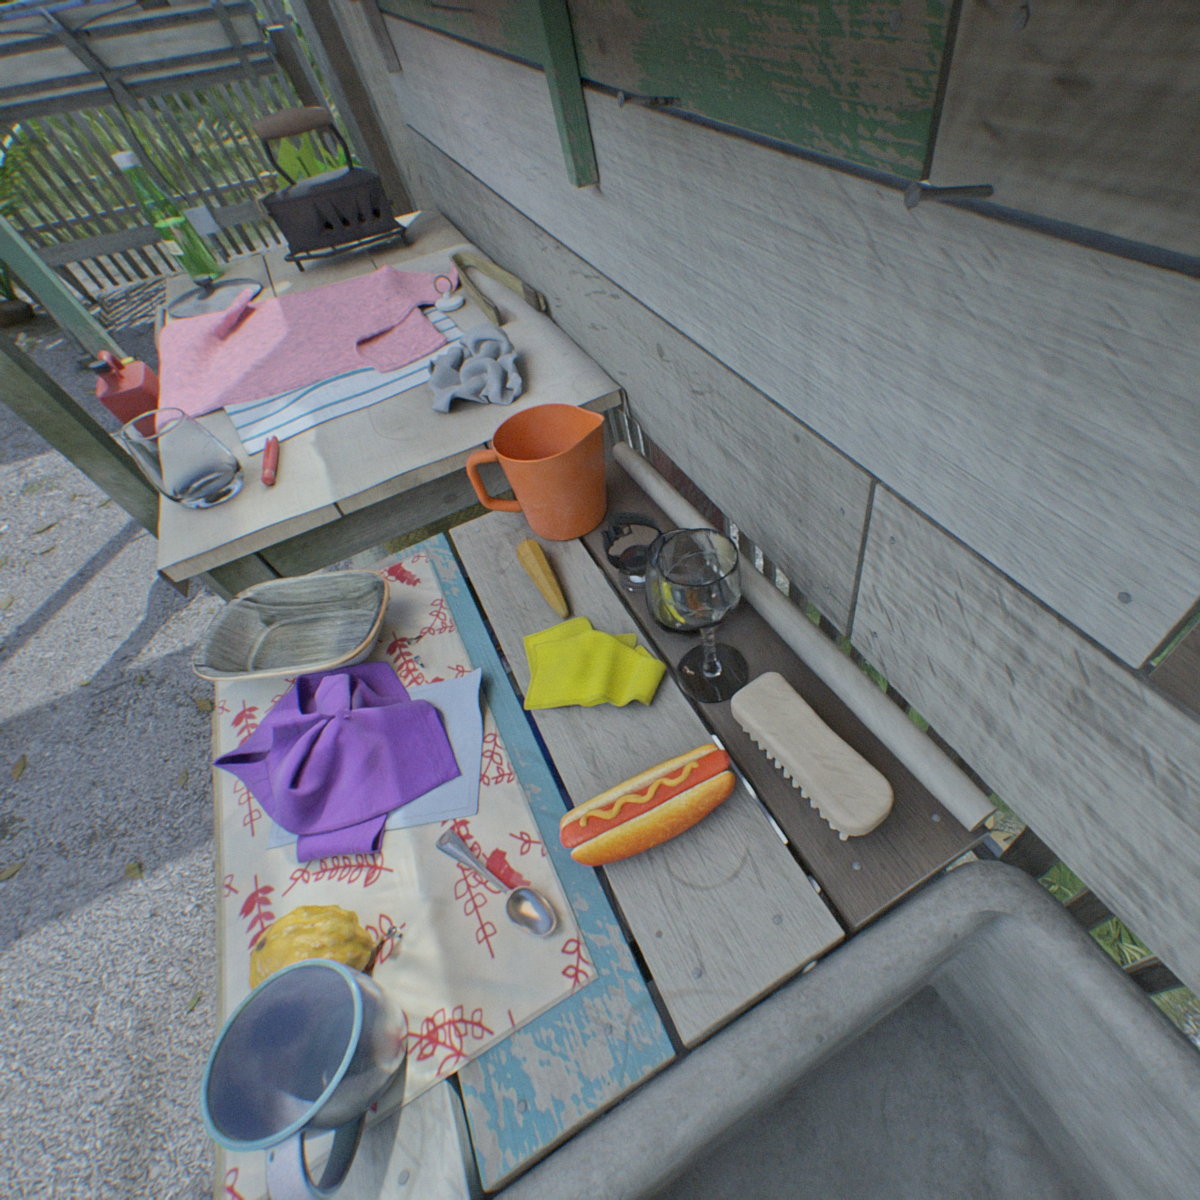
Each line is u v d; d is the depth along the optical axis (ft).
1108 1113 1.500
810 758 1.607
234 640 2.214
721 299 1.706
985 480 1.156
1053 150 0.814
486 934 1.569
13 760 5.248
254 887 1.720
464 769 1.873
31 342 11.032
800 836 1.640
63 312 6.534
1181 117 0.694
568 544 2.483
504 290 3.513
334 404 2.862
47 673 5.853
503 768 1.866
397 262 4.099
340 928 1.468
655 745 1.863
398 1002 1.495
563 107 1.874
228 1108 1.197
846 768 1.578
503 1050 1.410
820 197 1.206
